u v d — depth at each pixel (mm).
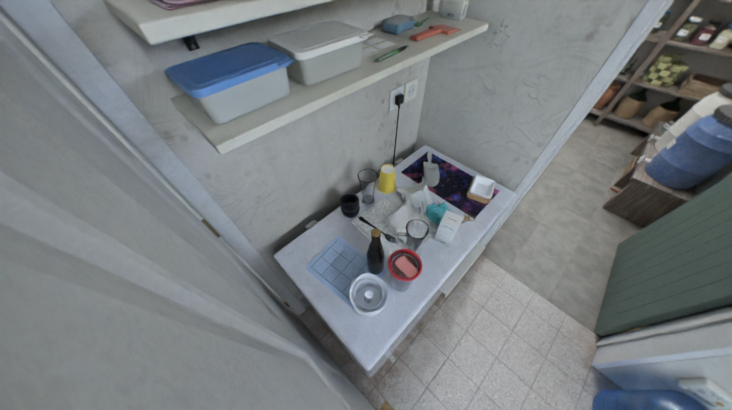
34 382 60
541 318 1523
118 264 145
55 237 115
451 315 1544
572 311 1544
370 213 982
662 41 2133
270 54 433
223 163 638
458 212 983
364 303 748
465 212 981
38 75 291
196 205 639
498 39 802
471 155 1143
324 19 611
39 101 223
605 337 1413
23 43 326
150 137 485
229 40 498
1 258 77
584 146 2585
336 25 533
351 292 708
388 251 873
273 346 370
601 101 2707
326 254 871
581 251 1809
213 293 248
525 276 1696
